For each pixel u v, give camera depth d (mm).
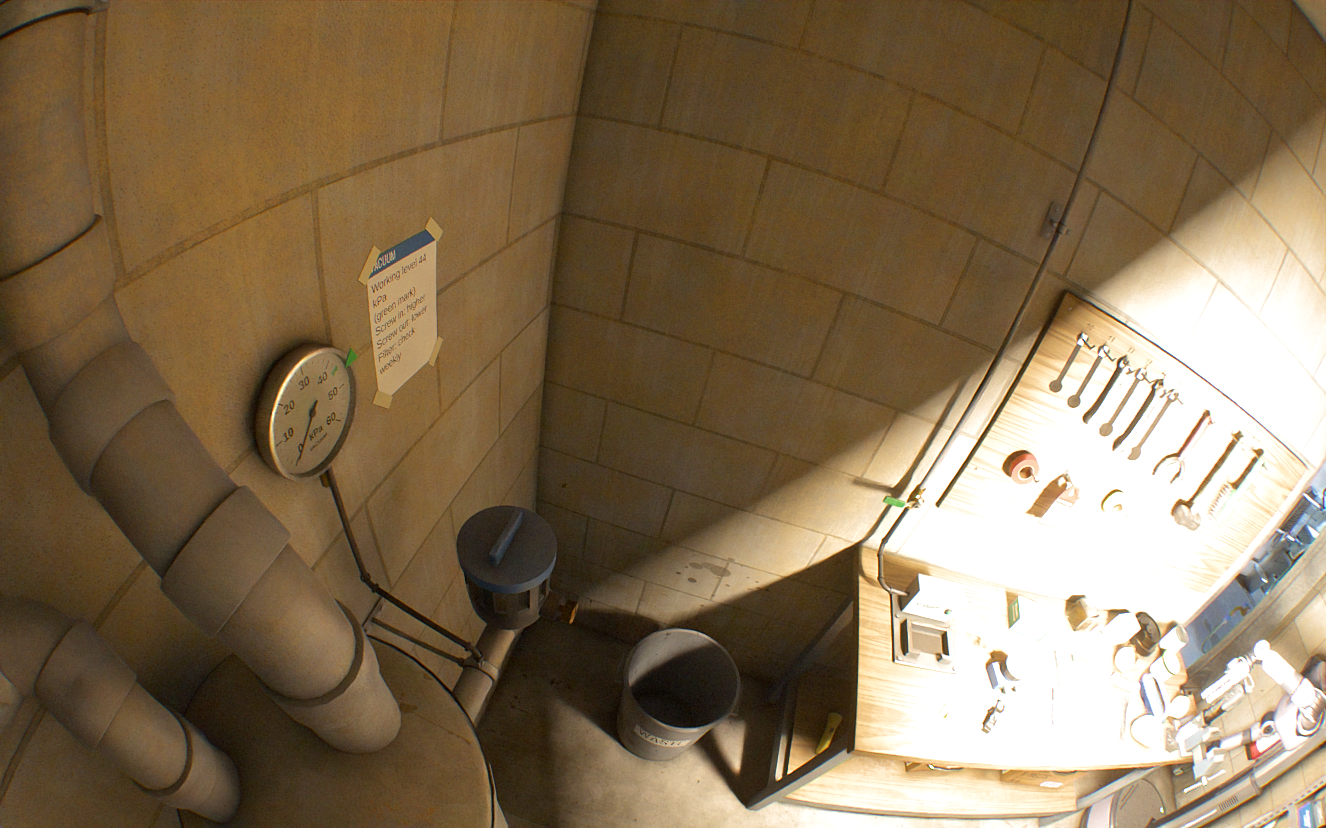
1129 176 704
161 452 183
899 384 1140
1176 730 964
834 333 1112
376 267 555
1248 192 569
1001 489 1209
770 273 1069
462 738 371
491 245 834
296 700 232
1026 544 1310
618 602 1880
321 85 346
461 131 610
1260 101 425
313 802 258
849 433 1248
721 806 1563
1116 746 955
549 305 1225
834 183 925
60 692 119
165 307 276
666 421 1355
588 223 1092
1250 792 700
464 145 633
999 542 1329
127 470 165
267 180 339
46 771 130
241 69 250
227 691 312
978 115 760
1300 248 545
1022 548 1322
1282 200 519
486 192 747
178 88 202
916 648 1184
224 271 330
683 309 1165
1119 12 506
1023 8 595
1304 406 734
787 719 1657
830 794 1428
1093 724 1015
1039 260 883
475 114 622
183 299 294
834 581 1564
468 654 1346
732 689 1529
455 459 966
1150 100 588
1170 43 486
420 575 930
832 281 1045
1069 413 1036
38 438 171
